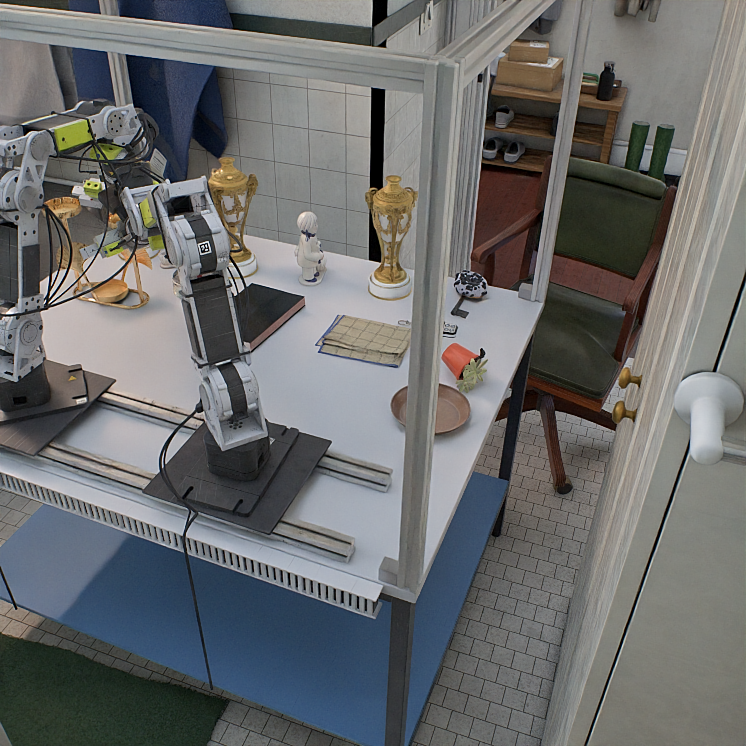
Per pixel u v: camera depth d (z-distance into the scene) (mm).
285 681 1638
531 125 4317
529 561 2196
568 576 2157
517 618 2044
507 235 2371
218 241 1122
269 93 2114
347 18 1931
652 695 882
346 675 1652
